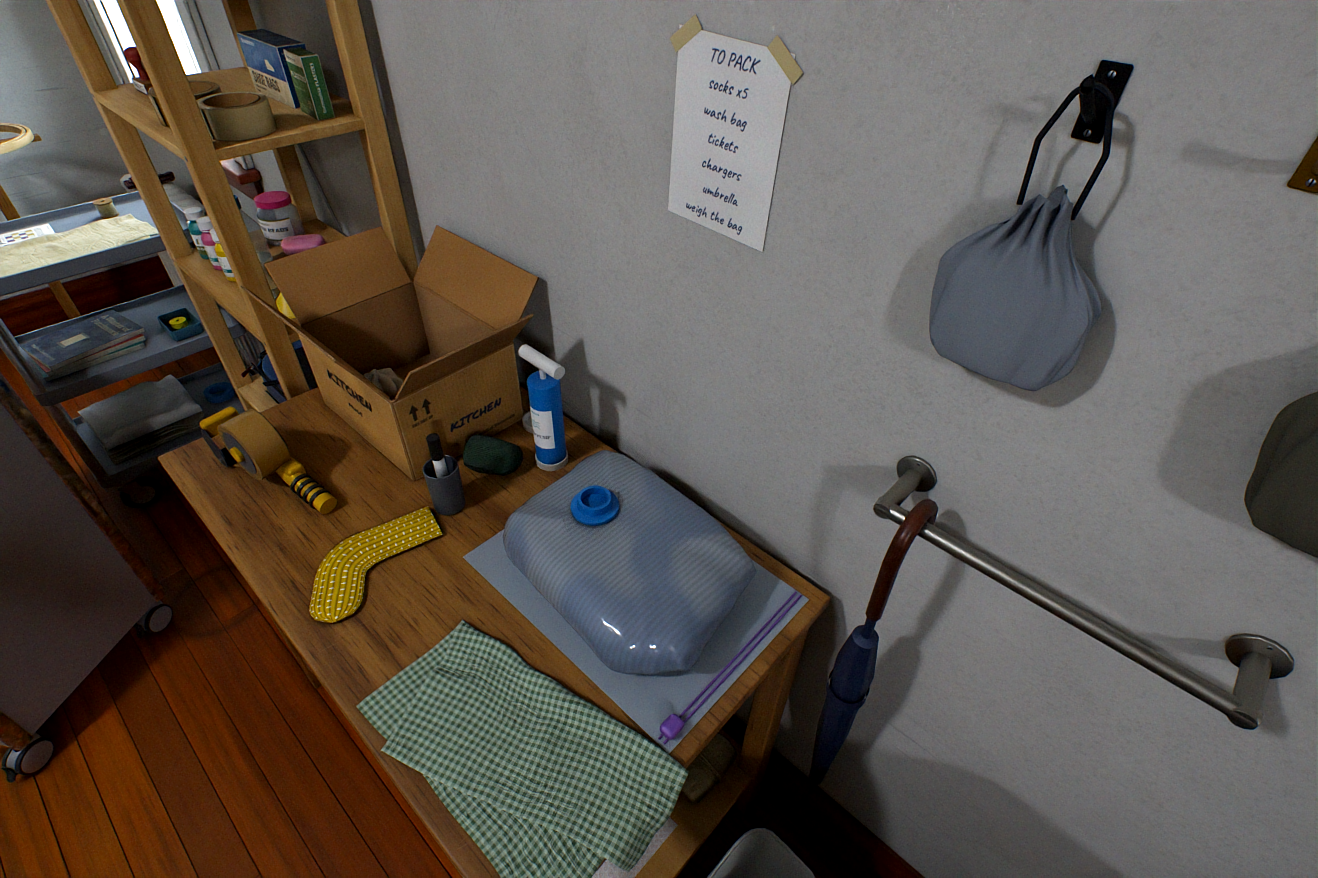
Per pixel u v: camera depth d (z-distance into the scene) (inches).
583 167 36.58
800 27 24.79
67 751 57.63
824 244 28.40
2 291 59.88
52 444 53.14
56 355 69.17
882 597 29.49
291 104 47.19
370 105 45.83
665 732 30.72
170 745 58.25
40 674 55.07
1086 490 25.53
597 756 30.40
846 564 36.92
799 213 28.54
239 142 41.51
